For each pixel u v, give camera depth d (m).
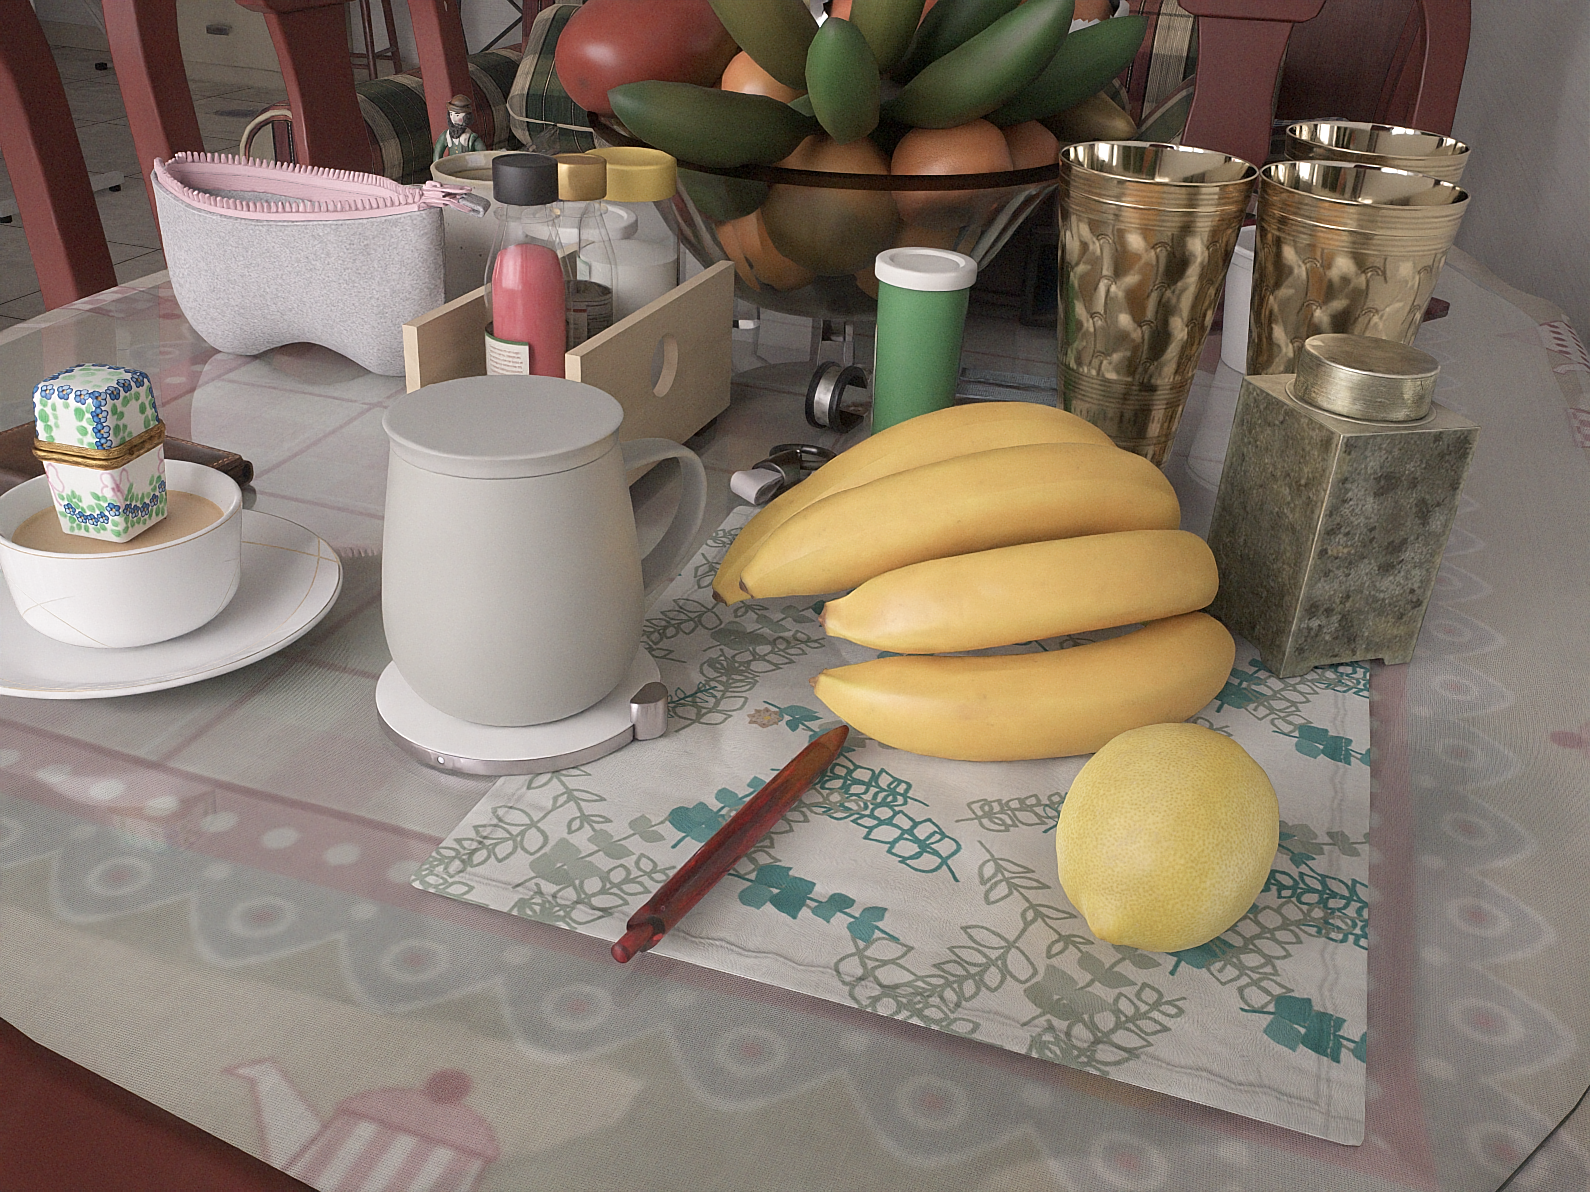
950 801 0.502
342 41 1.215
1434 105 1.422
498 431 0.479
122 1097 0.087
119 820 0.480
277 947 0.432
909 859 0.473
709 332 0.750
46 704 0.537
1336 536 0.559
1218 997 0.425
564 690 0.500
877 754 0.525
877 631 0.514
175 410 0.786
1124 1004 0.420
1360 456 0.545
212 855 0.467
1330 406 0.556
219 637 0.563
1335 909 0.462
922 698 0.507
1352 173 0.678
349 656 0.576
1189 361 0.675
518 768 0.500
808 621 0.607
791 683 0.564
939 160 0.764
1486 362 0.966
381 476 0.726
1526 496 0.771
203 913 0.443
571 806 0.489
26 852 0.464
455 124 0.987
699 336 0.739
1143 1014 0.417
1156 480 0.559
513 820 0.481
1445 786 0.536
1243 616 0.602
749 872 0.464
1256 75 1.444
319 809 0.491
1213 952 0.442
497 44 5.657
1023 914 0.453
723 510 0.711
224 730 0.528
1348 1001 0.426
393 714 0.520
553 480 0.472
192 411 0.786
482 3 5.607
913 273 0.688
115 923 0.438
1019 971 0.430
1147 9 2.656
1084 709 0.505
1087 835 0.420
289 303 0.803
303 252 0.776
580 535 0.483
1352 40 3.245
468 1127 0.378
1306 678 0.587
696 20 0.826
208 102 5.367
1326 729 0.554
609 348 0.648
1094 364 0.675
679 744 0.524
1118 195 0.631
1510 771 0.547
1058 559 0.508
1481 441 0.841
